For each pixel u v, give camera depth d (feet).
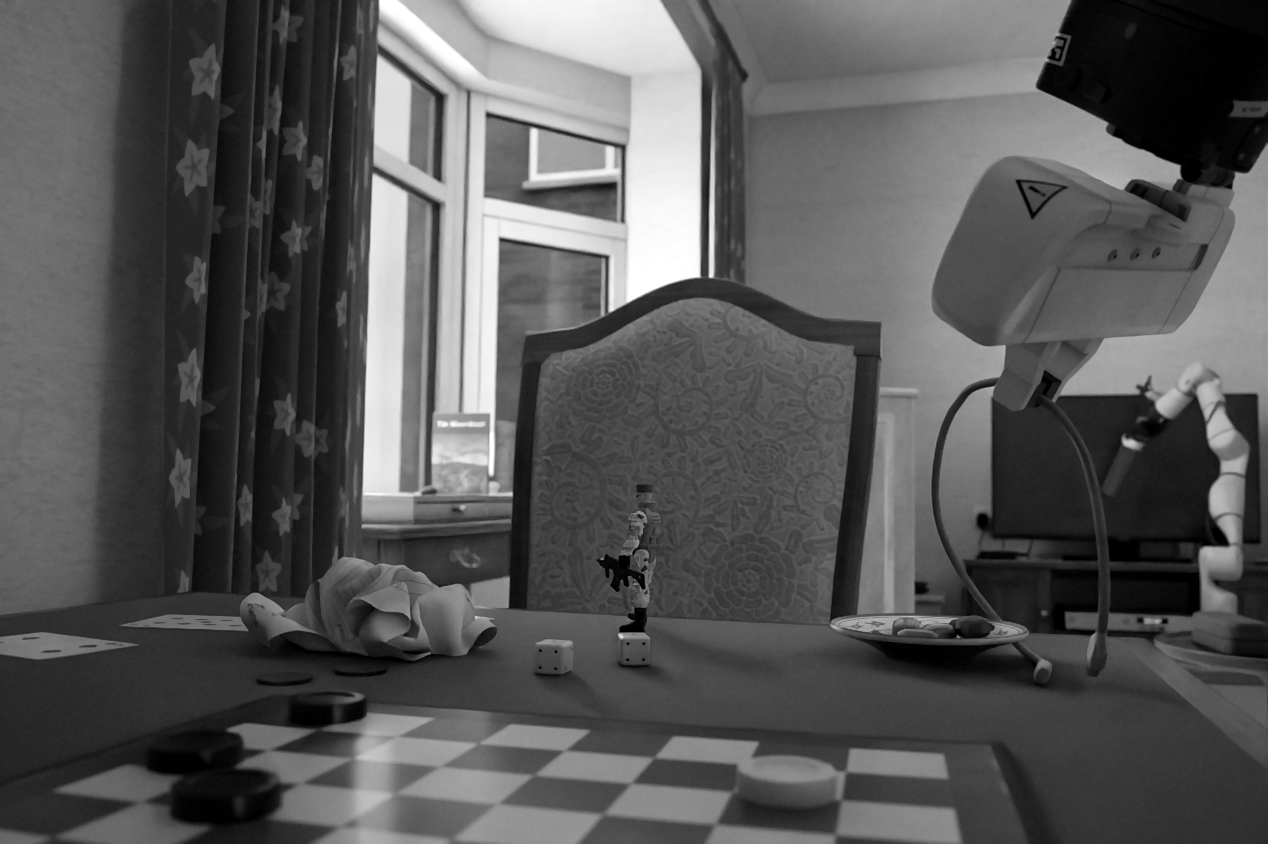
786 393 3.779
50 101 3.156
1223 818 0.956
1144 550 12.689
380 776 1.044
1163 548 12.626
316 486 4.048
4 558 2.997
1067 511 12.185
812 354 3.834
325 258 4.102
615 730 1.263
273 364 3.708
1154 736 1.288
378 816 0.916
